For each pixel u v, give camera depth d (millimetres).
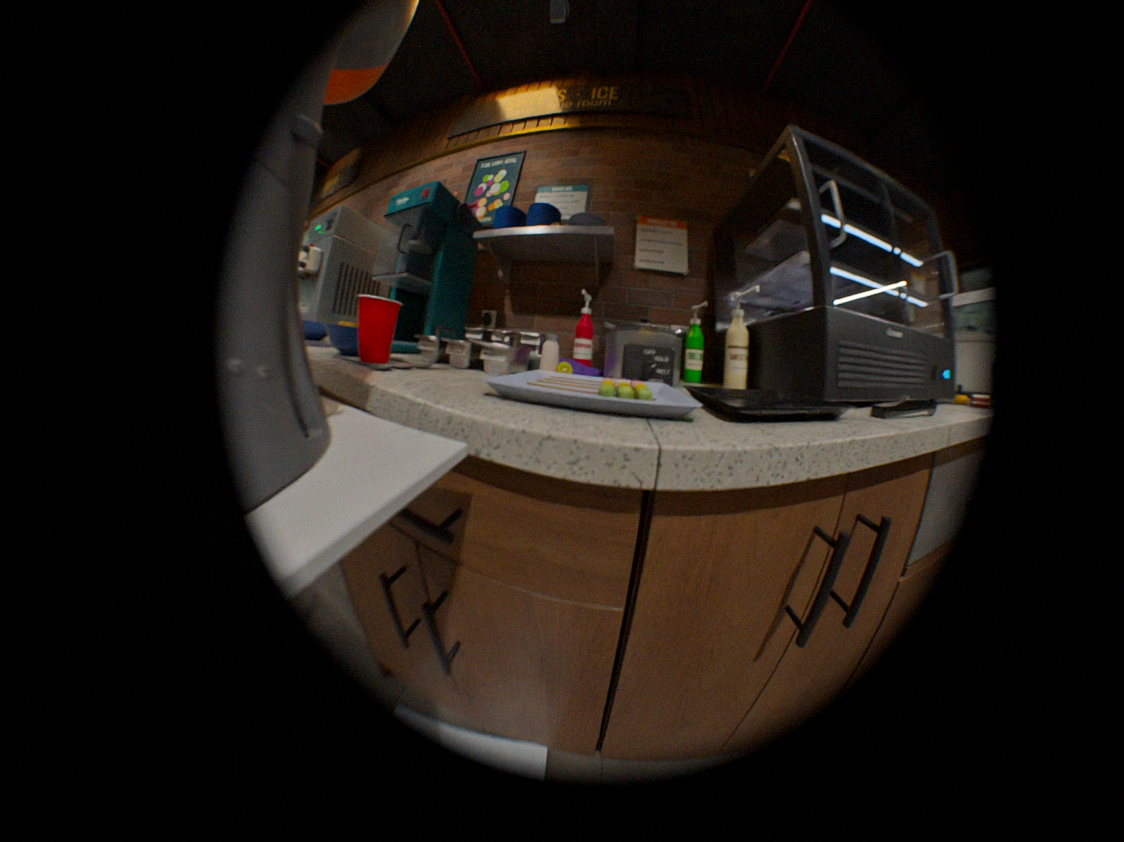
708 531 171
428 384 249
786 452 152
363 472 78
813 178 322
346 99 88
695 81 992
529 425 178
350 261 695
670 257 920
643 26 757
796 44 586
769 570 160
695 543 171
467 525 187
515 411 212
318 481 55
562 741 145
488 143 1078
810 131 914
